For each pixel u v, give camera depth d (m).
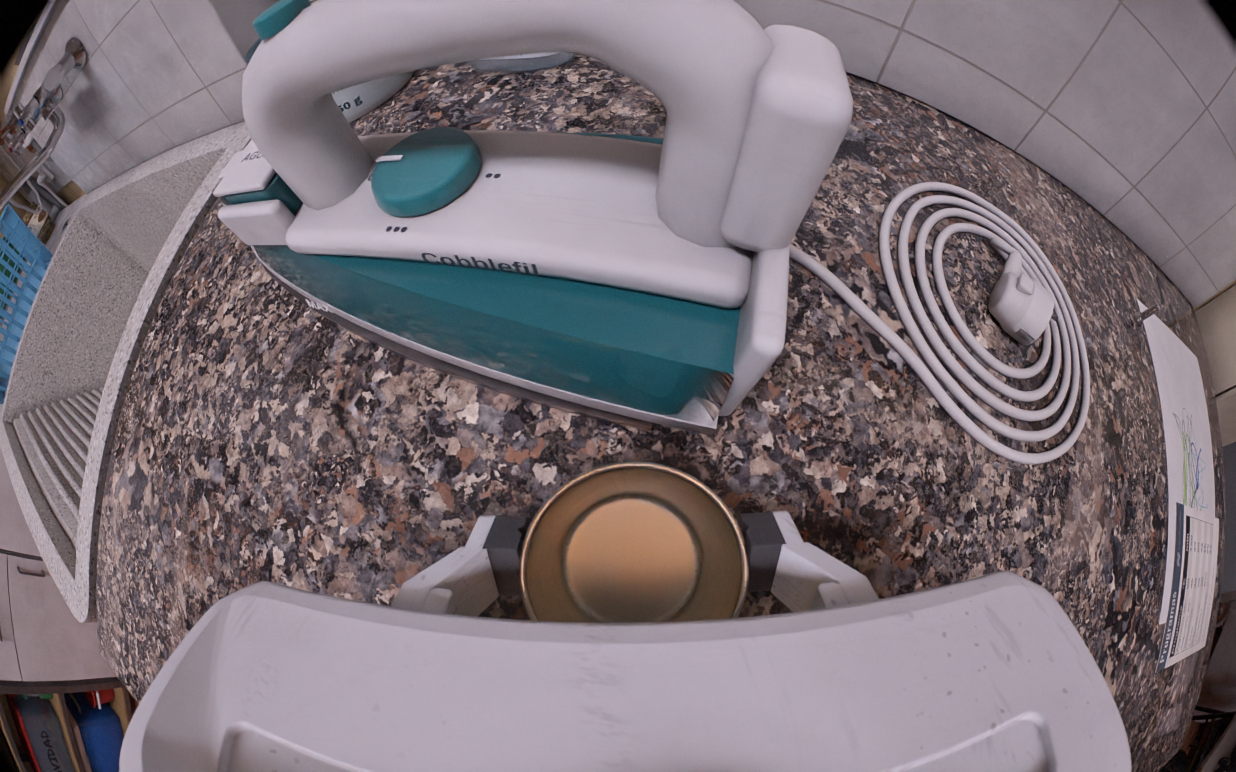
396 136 0.137
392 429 0.173
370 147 0.136
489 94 0.234
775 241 0.107
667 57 0.066
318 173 0.112
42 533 0.136
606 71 0.240
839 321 0.188
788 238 0.106
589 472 0.116
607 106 0.228
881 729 0.050
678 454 0.171
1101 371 0.187
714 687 0.063
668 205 0.114
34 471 0.178
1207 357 0.210
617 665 0.068
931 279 0.197
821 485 0.168
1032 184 0.234
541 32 0.064
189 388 0.177
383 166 0.120
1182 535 0.148
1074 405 0.179
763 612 0.154
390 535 0.161
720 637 0.072
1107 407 0.179
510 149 0.132
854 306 0.186
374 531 0.161
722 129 0.080
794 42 0.067
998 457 0.171
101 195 0.267
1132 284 0.215
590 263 0.121
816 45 0.067
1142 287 0.216
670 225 0.120
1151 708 0.108
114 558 0.144
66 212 0.340
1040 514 0.162
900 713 0.052
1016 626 0.060
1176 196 0.142
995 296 0.182
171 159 0.254
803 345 0.184
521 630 0.075
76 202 0.340
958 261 0.202
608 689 0.063
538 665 0.067
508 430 0.173
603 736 0.055
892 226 0.206
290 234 0.126
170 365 0.182
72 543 0.166
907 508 0.165
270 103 0.075
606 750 0.053
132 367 0.190
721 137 0.083
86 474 0.158
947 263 0.201
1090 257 0.217
